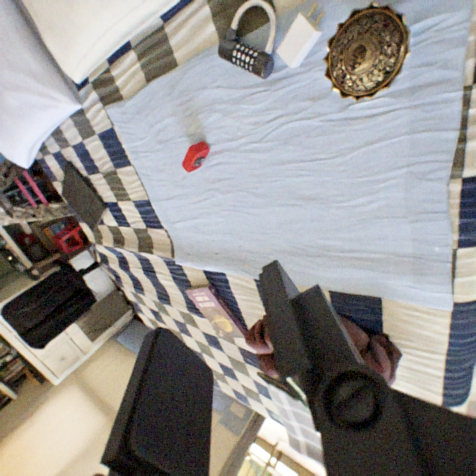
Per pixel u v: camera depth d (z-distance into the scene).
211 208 0.653
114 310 3.538
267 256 0.624
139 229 0.960
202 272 0.861
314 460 1.055
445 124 0.313
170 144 0.611
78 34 0.422
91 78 0.646
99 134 0.765
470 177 0.333
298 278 0.585
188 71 0.476
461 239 0.376
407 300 0.474
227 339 1.041
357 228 0.454
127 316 3.666
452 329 0.459
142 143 0.669
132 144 0.695
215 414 2.409
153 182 0.737
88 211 1.105
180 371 0.087
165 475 0.064
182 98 0.519
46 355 3.097
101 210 1.020
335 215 0.465
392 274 0.451
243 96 0.443
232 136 0.500
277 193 0.512
